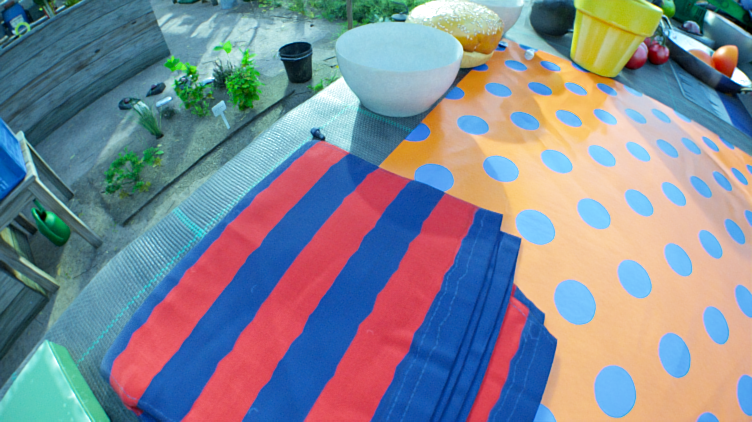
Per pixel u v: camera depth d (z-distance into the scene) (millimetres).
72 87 1590
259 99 1512
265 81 1731
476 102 249
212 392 109
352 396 112
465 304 134
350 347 124
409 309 132
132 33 1801
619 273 151
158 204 1169
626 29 241
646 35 241
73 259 986
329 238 153
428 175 195
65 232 1030
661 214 178
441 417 108
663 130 244
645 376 115
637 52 304
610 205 182
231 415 104
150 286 146
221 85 1666
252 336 125
